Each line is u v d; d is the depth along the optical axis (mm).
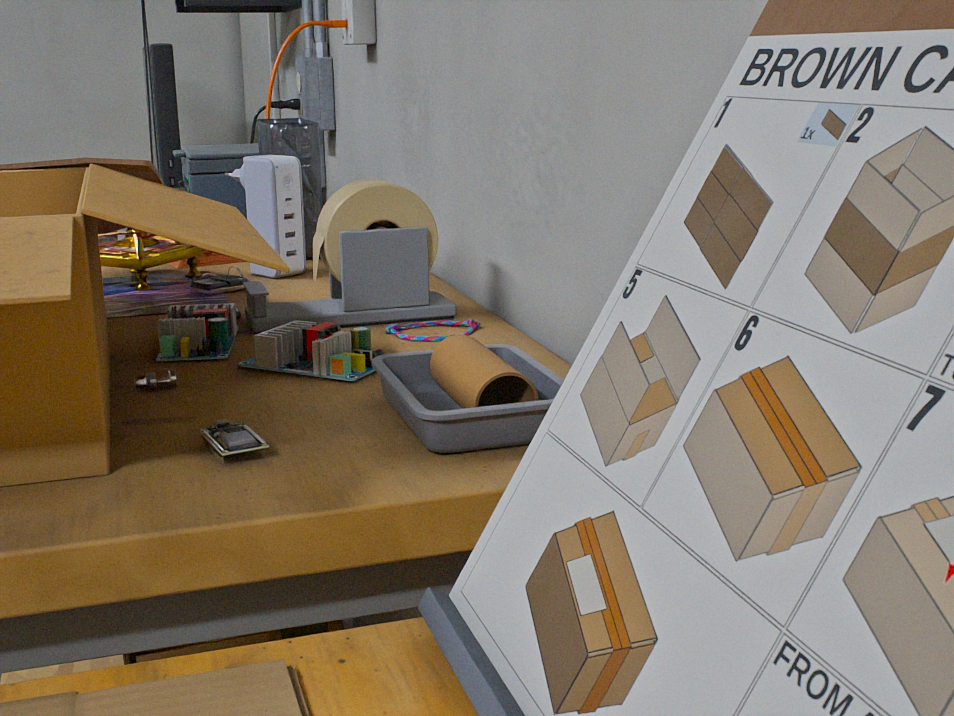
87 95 2805
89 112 2816
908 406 336
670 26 684
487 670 470
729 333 432
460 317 1035
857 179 404
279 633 1883
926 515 313
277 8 2150
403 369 792
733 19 615
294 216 1223
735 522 383
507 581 500
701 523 398
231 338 951
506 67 973
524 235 968
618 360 497
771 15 510
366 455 678
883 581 317
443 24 1142
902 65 409
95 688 503
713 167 496
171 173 2177
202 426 735
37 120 2784
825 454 359
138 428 733
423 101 1242
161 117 2146
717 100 519
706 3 641
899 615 307
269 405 778
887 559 319
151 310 1073
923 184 372
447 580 671
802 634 335
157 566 574
